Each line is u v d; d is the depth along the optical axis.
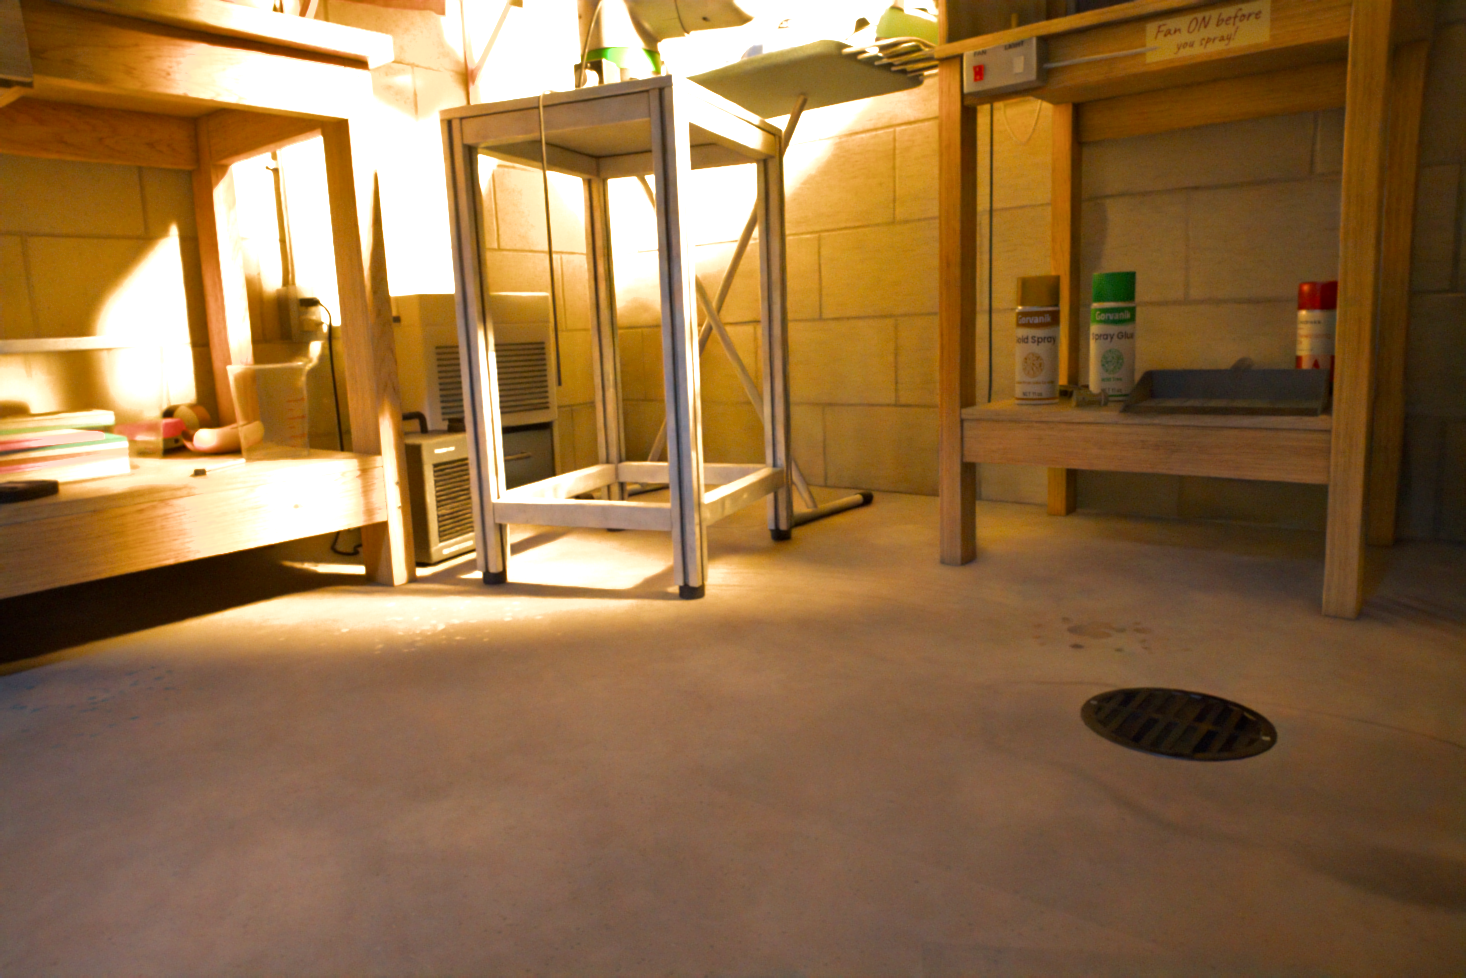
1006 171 1.991
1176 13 1.272
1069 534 1.775
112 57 1.237
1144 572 1.501
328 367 2.113
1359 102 1.153
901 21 1.679
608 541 1.873
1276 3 1.199
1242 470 1.301
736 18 1.518
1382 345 1.556
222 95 1.345
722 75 1.813
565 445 2.647
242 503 1.405
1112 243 1.879
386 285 1.557
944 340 1.539
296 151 2.029
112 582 1.722
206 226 1.849
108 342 1.376
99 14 1.224
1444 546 1.579
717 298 2.150
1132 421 1.377
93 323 1.760
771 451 1.792
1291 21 1.191
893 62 1.786
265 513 1.432
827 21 2.204
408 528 1.616
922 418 2.190
